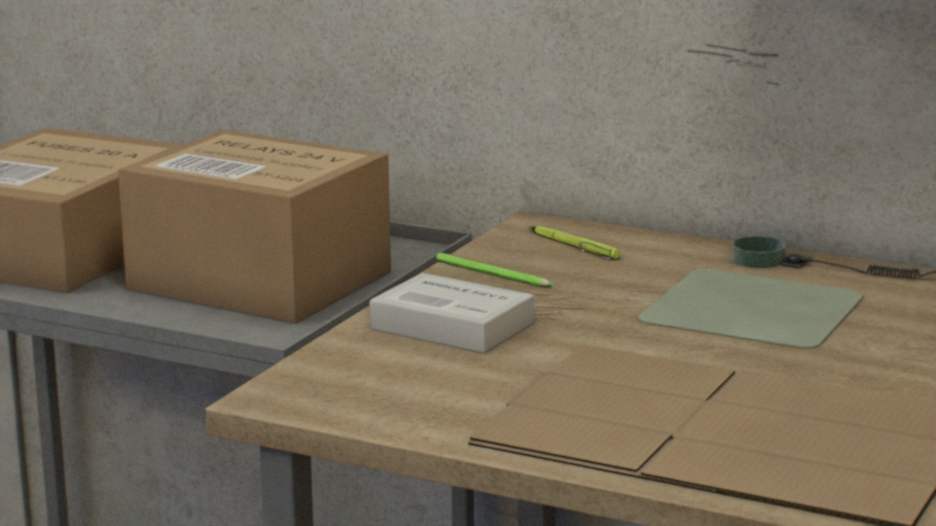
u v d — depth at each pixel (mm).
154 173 2426
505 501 2796
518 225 2573
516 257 2448
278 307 2380
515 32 2570
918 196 2388
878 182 2406
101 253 2544
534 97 2586
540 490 1846
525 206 2640
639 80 2510
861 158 2407
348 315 2363
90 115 2931
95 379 3081
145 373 3031
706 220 2525
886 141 2386
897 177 2393
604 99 2541
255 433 1982
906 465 1837
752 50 2430
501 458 1878
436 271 2401
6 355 3134
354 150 2518
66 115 2952
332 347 2161
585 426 1930
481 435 1912
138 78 2871
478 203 2672
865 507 1753
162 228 2437
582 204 2600
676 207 2539
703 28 2450
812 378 2062
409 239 2683
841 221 2442
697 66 2469
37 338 3023
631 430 1920
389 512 2896
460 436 1928
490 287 2239
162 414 3040
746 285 2334
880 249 2430
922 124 2359
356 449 1930
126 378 3052
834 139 2415
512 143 2621
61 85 2940
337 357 2132
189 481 3055
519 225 2573
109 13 2860
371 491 2899
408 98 2673
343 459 1941
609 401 1989
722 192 2504
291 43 2733
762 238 2454
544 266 2414
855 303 2271
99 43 2884
